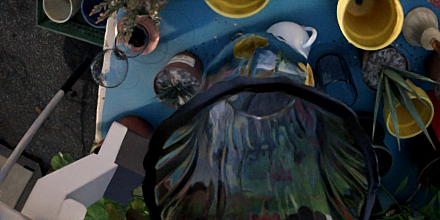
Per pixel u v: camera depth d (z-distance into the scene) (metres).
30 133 1.049
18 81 1.725
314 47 0.535
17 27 1.446
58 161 0.483
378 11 0.437
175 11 0.529
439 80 0.444
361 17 0.465
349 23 0.445
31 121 1.968
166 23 0.547
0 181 0.865
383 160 0.552
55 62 1.580
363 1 0.448
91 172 0.072
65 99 1.761
